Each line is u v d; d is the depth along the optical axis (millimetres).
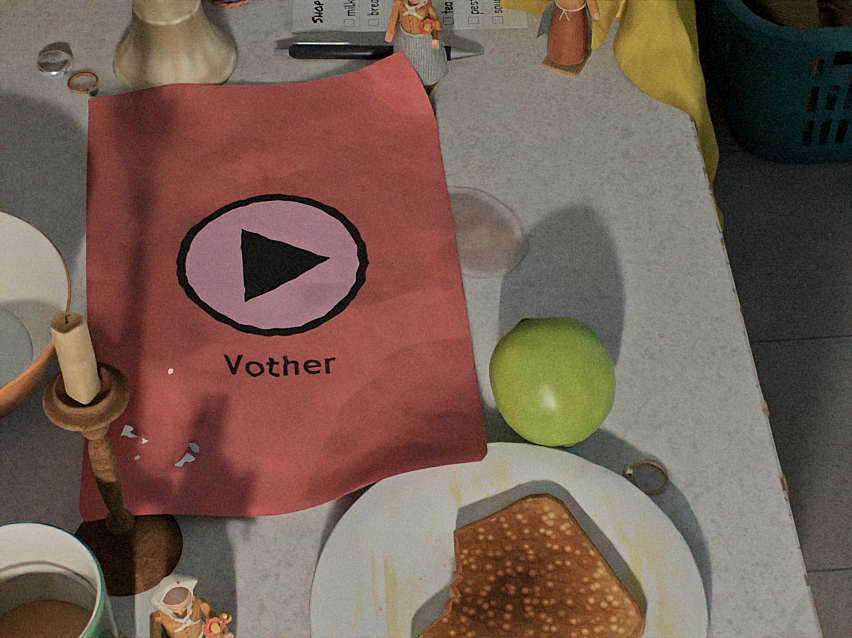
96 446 843
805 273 2026
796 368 1938
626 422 970
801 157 2119
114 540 907
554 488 925
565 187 1086
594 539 911
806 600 897
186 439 949
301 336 1011
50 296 977
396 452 944
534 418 922
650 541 901
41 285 984
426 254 1049
